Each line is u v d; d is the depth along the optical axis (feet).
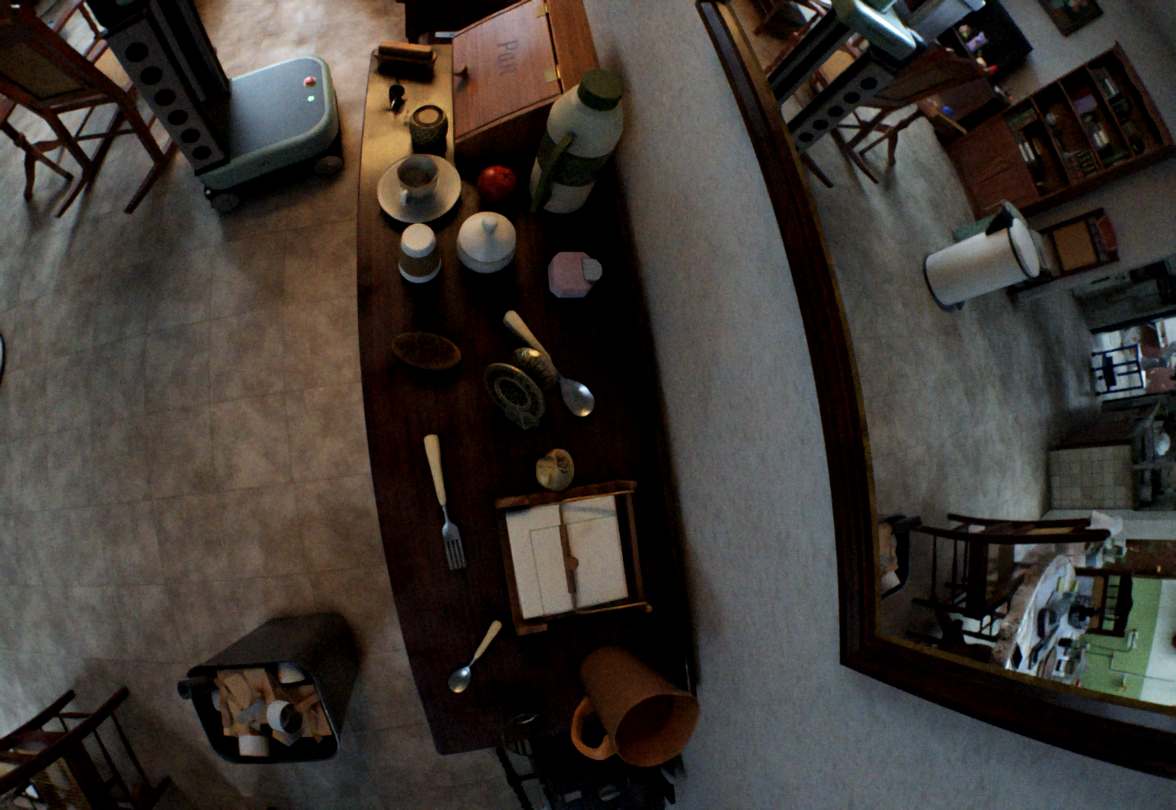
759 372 1.572
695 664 2.298
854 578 1.110
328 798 3.829
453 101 2.180
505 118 2.011
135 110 2.908
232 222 4.252
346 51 4.807
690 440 2.131
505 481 2.176
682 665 2.202
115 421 3.611
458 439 2.134
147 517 3.657
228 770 3.479
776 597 1.586
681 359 2.114
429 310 2.153
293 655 2.845
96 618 3.198
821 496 1.330
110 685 3.101
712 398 1.901
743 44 1.174
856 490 1.099
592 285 2.361
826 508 1.310
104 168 3.586
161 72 2.030
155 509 3.706
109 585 3.347
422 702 1.931
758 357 1.565
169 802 3.031
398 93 2.114
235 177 3.736
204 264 4.118
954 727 0.791
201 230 4.117
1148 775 0.247
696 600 2.232
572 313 2.357
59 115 3.153
